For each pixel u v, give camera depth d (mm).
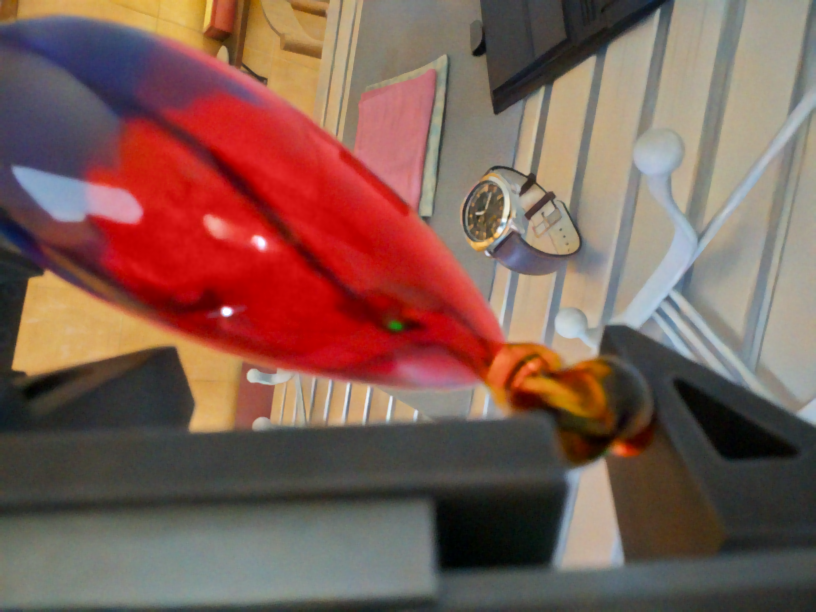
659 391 87
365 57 608
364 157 574
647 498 88
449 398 445
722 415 86
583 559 332
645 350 96
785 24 260
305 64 1689
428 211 476
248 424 1616
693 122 296
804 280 247
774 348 255
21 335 1421
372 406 546
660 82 313
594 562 326
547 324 373
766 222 262
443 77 472
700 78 294
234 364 1745
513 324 396
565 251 358
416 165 478
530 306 384
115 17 1402
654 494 85
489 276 417
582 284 349
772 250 269
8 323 187
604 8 338
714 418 87
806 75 258
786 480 72
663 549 83
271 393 1484
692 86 297
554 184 374
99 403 76
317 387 650
